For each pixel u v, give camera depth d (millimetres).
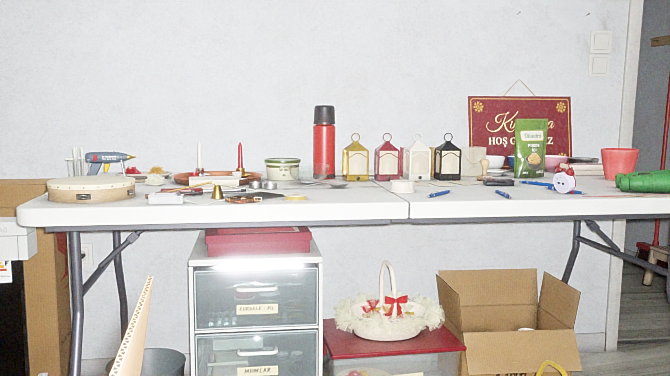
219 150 2168
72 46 2050
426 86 2247
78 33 2047
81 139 2095
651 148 3712
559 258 2423
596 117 2363
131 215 1402
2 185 1909
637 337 2652
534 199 1551
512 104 2284
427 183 1836
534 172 2009
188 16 2091
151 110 2115
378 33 2194
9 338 1805
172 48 2097
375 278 2322
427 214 1507
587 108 2352
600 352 2485
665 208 1601
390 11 2190
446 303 2171
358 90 2212
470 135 2256
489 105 2271
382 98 2229
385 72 2217
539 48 2291
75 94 2072
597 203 1570
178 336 2240
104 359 2204
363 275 2313
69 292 2135
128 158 1839
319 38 2166
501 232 2372
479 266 2378
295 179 1917
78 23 2043
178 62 2107
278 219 1454
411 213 1502
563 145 2309
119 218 1399
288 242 1720
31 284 1974
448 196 1592
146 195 1513
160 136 2132
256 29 2130
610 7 2309
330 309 2312
